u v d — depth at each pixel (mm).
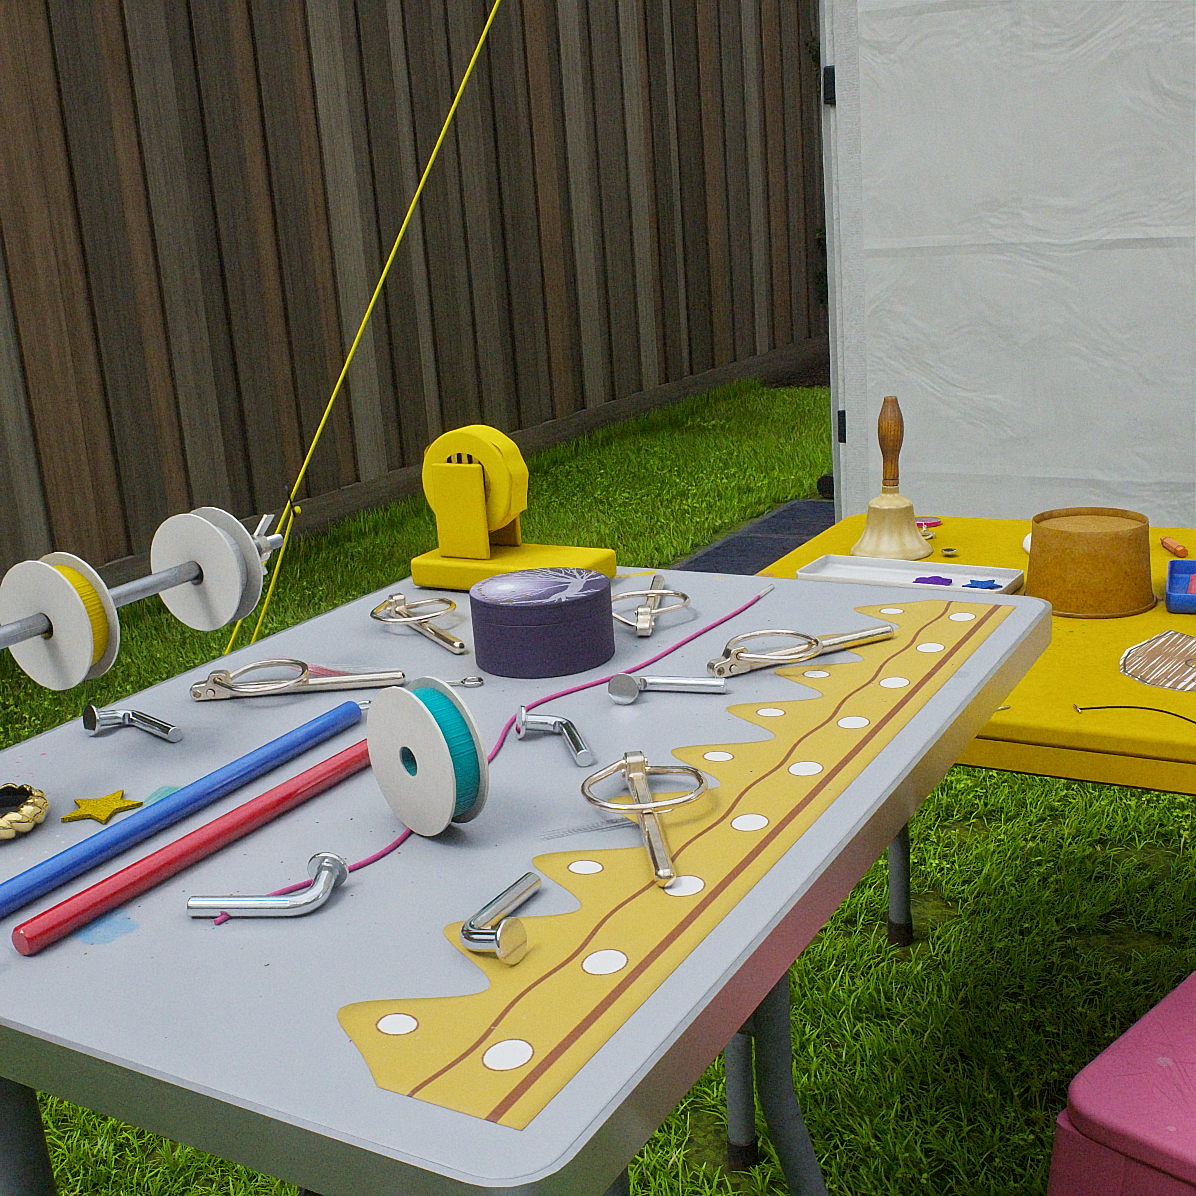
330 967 510
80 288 3186
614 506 4111
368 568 3685
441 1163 402
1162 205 1911
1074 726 1000
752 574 3339
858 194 2110
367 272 4029
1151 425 1993
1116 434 2020
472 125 4379
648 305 5423
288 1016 481
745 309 6169
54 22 3052
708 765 663
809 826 593
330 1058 455
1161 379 1971
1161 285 1938
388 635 902
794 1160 984
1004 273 2040
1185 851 1874
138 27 3248
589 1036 457
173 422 3453
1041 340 2039
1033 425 2077
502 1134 412
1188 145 1876
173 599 786
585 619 800
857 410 2200
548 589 816
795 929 535
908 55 2022
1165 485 2005
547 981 491
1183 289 1926
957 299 2082
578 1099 425
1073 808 2032
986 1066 1429
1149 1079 933
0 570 3047
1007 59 1960
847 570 1422
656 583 944
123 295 3275
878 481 2214
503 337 4633
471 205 4406
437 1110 425
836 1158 1343
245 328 3618
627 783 639
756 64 6116
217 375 3566
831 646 803
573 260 4963
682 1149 1353
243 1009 487
